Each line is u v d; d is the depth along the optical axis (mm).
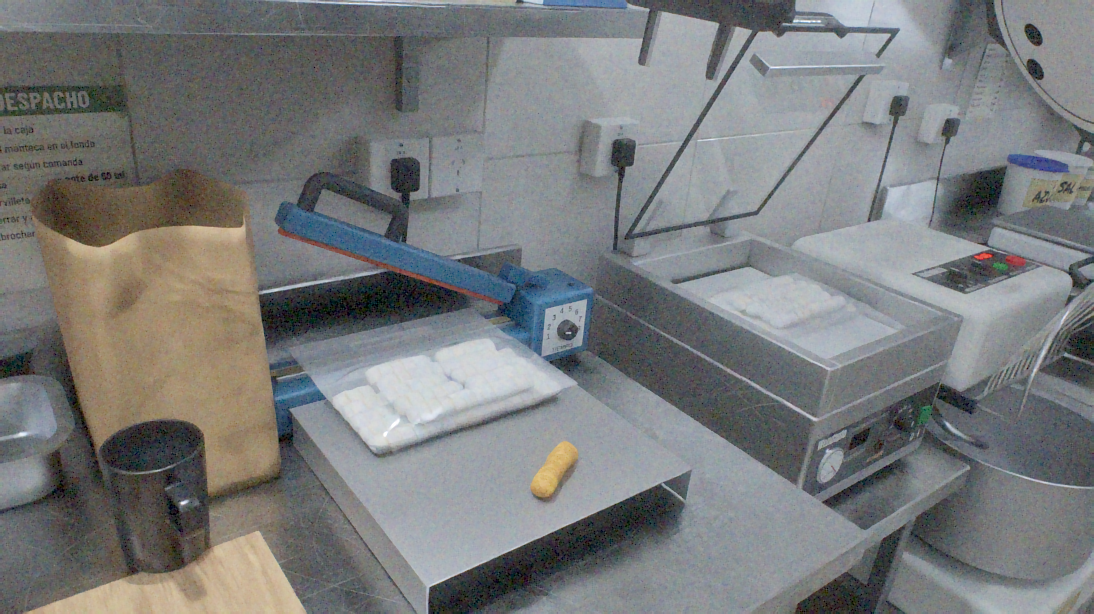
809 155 1598
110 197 768
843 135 1644
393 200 854
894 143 1781
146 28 586
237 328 717
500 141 1124
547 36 804
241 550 696
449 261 926
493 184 1146
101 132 813
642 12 867
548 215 1233
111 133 819
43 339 835
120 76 807
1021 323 1346
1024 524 1292
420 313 1124
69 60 775
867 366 984
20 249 810
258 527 727
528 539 678
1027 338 1396
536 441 815
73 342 681
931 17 1673
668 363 1151
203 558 683
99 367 655
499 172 1144
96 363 656
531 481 753
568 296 1022
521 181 1175
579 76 1164
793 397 979
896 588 1454
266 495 769
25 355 831
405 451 781
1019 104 2090
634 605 676
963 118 1932
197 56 843
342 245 826
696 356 1102
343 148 984
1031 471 1576
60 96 779
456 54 1028
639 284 1169
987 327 1260
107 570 664
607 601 678
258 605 641
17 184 786
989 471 1291
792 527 789
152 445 682
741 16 501
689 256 1278
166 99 841
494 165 1134
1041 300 1365
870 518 1067
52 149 793
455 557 651
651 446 824
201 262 694
